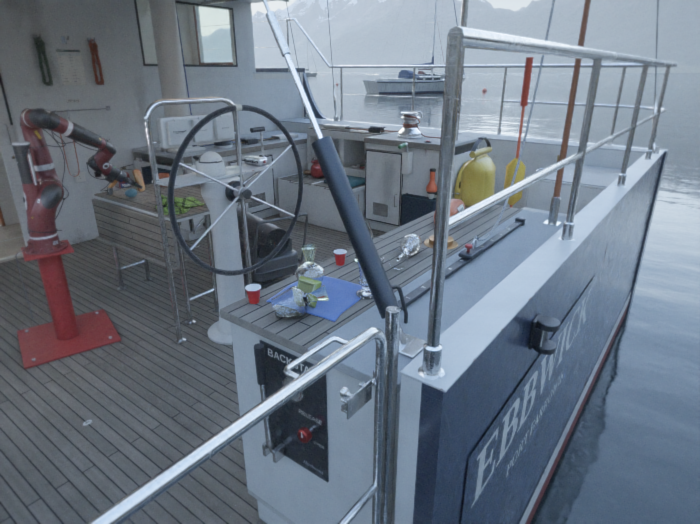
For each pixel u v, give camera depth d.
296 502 1.579
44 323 3.125
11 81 3.884
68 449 2.087
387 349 1.040
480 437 1.268
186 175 2.700
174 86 4.379
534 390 1.703
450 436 1.061
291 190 5.209
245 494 1.868
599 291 2.578
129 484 1.912
